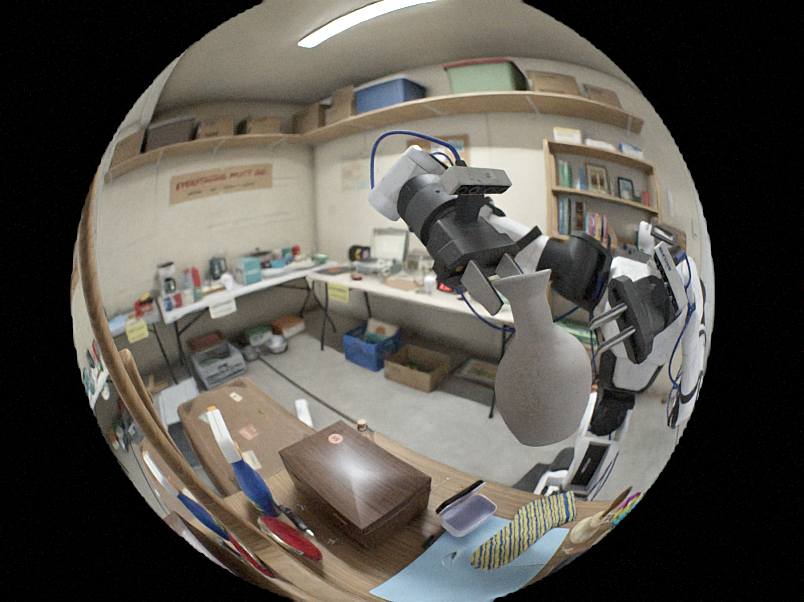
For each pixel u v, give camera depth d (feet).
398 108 6.492
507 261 1.132
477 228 1.157
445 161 7.553
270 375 7.604
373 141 8.870
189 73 3.323
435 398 6.699
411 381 7.088
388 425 5.847
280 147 9.508
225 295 6.703
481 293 1.040
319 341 9.689
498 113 6.118
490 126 6.412
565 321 6.224
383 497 1.116
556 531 0.869
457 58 5.870
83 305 0.197
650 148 3.384
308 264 9.292
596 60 2.583
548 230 5.331
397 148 8.405
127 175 4.616
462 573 0.768
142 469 0.189
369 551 1.012
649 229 1.198
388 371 7.456
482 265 1.178
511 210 6.858
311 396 6.838
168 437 0.613
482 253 1.068
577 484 1.733
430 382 6.799
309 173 10.899
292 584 0.286
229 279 6.950
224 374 7.410
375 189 1.466
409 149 1.365
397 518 1.112
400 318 10.168
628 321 0.910
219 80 4.953
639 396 4.991
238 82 5.729
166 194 6.396
